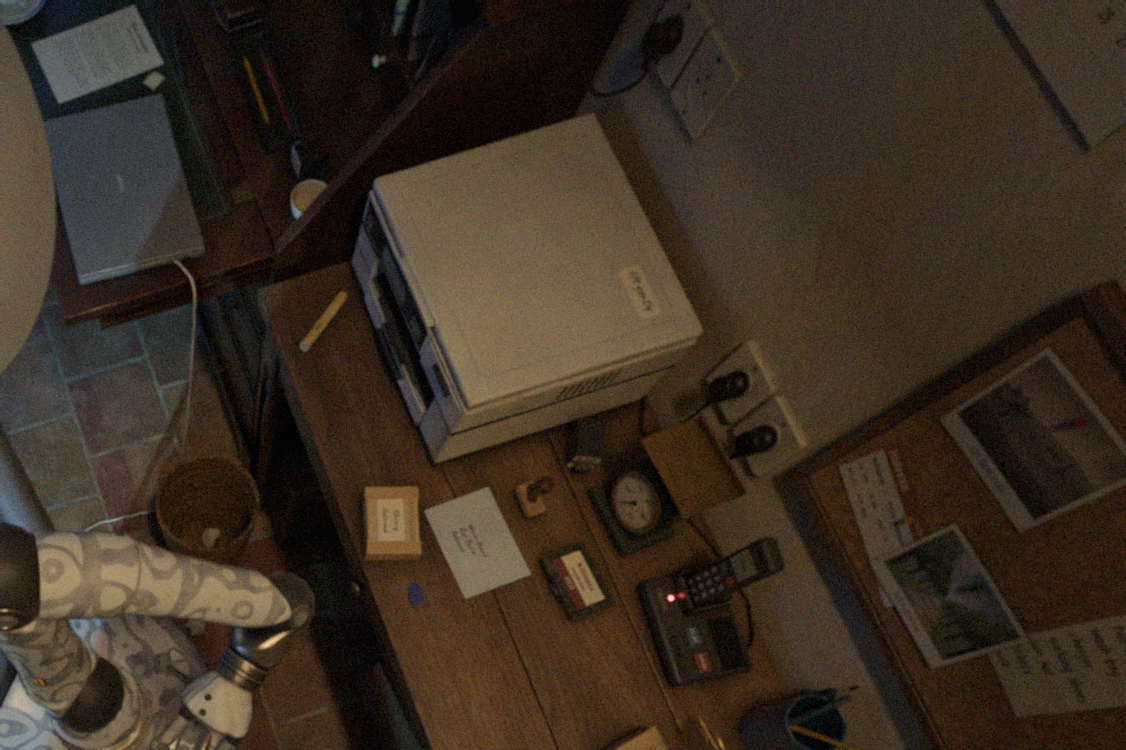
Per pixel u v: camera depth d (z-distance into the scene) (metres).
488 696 1.061
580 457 1.089
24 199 0.440
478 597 1.089
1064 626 0.709
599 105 1.077
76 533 0.621
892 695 0.915
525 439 1.132
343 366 1.166
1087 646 0.696
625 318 0.975
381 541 1.079
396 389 1.155
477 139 1.097
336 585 1.881
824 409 0.889
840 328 0.843
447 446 1.066
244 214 1.212
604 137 1.028
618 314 0.977
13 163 0.428
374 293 1.133
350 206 1.147
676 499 0.950
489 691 1.062
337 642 1.854
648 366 1.014
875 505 0.849
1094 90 0.592
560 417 1.090
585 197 1.011
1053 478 0.683
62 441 1.985
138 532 1.930
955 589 0.791
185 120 1.250
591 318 0.977
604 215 1.005
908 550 0.826
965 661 0.806
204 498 1.819
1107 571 0.666
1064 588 0.700
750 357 0.955
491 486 1.120
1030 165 0.645
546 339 0.974
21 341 0.485
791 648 1.039
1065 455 0.669
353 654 1.847
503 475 1.122
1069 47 0.598
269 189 1.219
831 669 0.987
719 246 0.959
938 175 0.711
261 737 1.817
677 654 1.035
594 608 1.064
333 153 1.227
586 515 1.106
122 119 1.229
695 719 1.044
